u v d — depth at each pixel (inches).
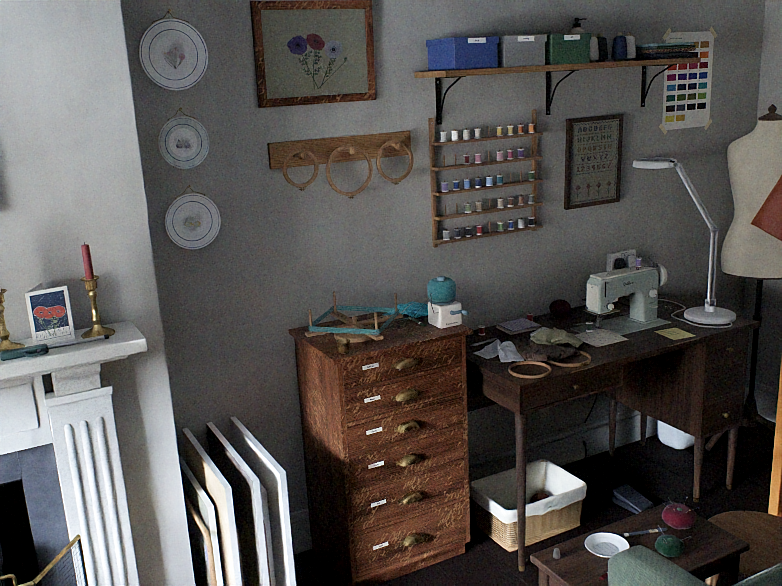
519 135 125.91
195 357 111.04
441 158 122.80
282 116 109.61
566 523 126.22
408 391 108.70
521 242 133.44
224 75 104.77
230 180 108.09
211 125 105.35
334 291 115.56
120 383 92.95
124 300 91.16
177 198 104.42
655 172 144.31
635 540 82.51
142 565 99.00
